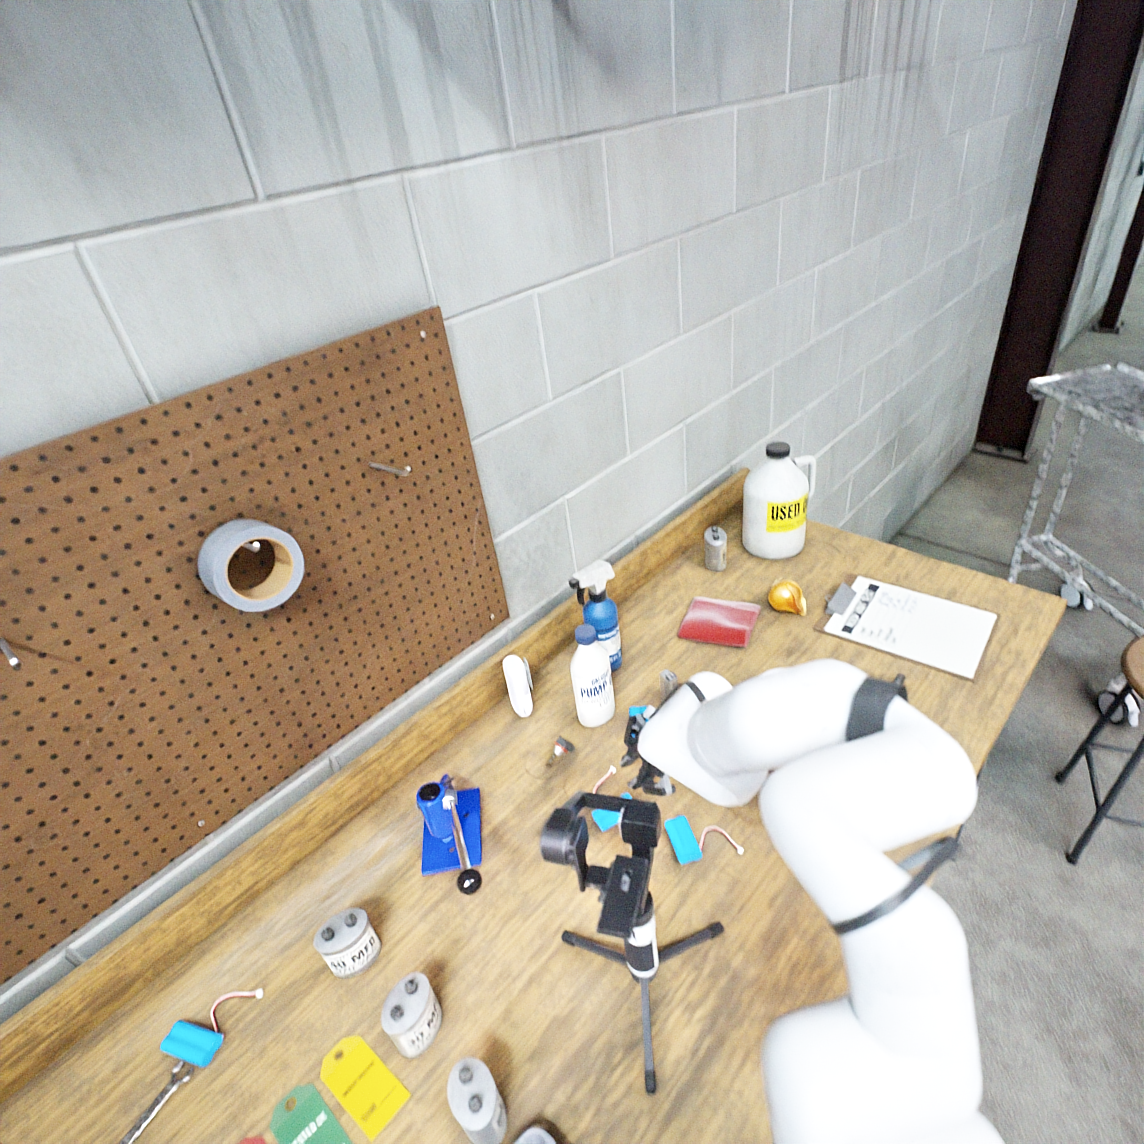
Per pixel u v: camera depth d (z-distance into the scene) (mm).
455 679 1364
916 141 2092
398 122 925
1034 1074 1584
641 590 1676
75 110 686
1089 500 3386
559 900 1076
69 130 688
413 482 1103
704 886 1073
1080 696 2434
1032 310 3421
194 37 736
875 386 2496
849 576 1642
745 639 1492
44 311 719
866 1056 503
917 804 537
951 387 3195
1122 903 1866
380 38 874
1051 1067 1592
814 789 527
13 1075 921
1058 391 2319
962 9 2031
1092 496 3411
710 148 1407
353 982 1006
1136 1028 1637
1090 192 3058
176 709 937
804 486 1638
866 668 1406
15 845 844
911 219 2262
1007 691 1326
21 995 935
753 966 974
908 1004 492
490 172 1052
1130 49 2763
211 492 878
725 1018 925
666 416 1600
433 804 1054
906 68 1903
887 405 2652
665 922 1034
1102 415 2128
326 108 854
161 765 948
